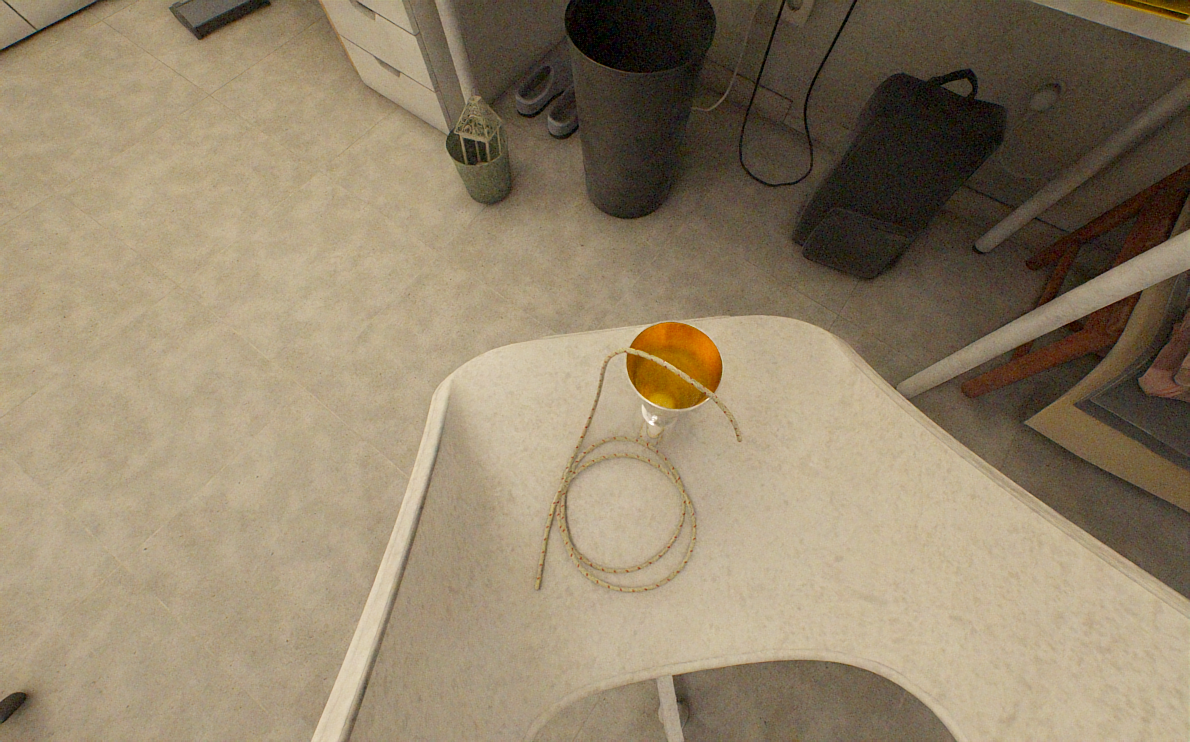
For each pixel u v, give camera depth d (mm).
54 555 932
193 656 872
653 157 1009
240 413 1030
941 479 368
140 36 1425
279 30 1447
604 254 1174
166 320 1107
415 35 1046
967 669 334
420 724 273
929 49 1005
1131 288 607
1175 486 739
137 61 1390
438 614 332
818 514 455
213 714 841
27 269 1150
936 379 927
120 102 1336
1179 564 935
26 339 1088
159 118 1320
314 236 1191
